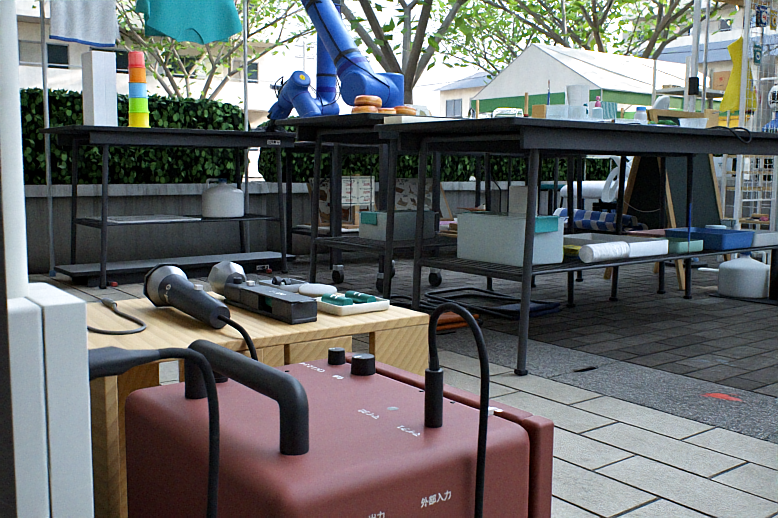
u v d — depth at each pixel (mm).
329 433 575
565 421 1817
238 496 510
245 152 4669
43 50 3950
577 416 1855
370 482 508
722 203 4919
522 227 2334
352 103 3576
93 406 750
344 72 3601
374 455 532
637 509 1351
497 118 2053
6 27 366
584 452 1620
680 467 1543
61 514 374
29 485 364
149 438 634
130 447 672
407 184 5194
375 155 5461
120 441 1028
